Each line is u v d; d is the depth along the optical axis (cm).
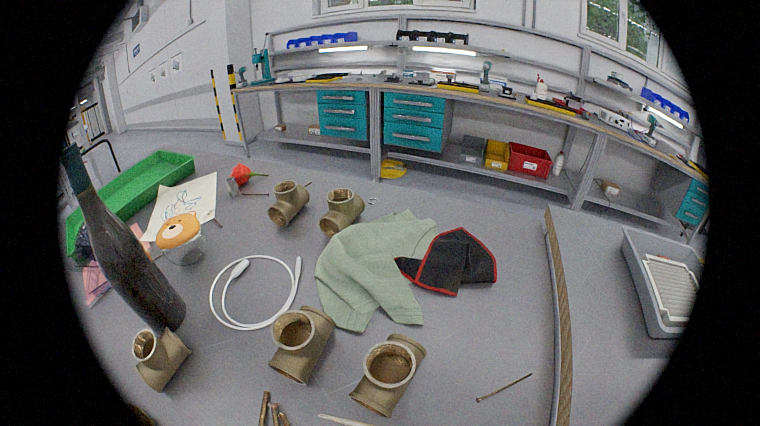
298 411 20.2
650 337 17.7
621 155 179.4
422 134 189.6
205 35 285.0
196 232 35.0
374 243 40.6
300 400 21.4
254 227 46.3
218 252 40.0
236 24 232.3
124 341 20.5
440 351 27.1
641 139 119.8
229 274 36.1
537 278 35.5
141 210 50.2
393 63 227.5
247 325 28.5
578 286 28.6
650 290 20.6
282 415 19.0
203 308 29.9
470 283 35.8
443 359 26.2
